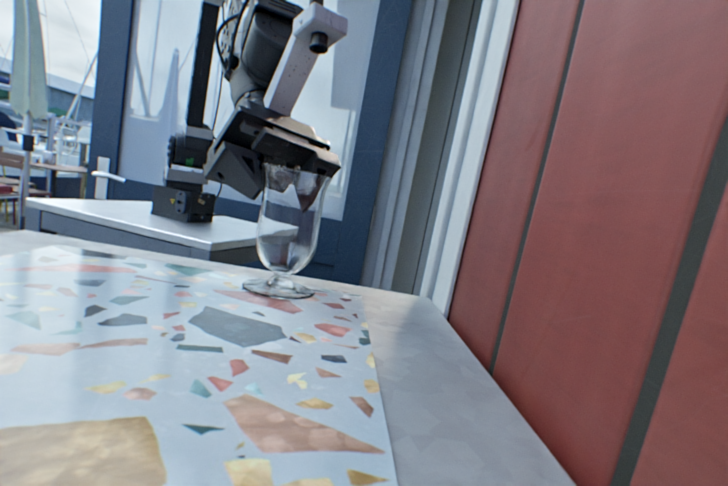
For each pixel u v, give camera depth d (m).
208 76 0.889
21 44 3.547
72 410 0.176
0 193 4.171
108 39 1.501
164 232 0.785
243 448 0.173
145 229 0.795
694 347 0.160
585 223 0.245
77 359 0.217
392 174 1.583
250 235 0.931
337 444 0.188
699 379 0.156
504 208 0.365
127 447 0.161
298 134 0.433
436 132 1.778
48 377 0.196
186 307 0.322
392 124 1.552
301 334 0.309
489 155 0.428
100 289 0.325
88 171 1.576
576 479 0.214
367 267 1.639
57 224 0.850
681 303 0.171
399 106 1.543
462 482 0.181
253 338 0.286
